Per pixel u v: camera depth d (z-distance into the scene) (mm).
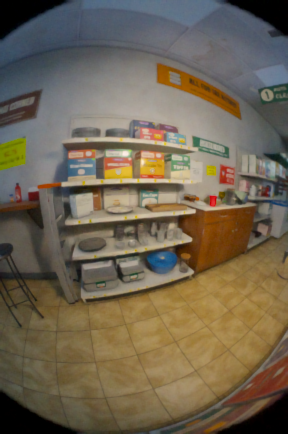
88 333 779
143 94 1214
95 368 487
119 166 1041
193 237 1509
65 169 1172
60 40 422
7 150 847
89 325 859
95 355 595
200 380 385
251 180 2207
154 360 597
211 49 738
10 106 674
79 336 730
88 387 318
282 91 632
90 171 972
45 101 864
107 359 580
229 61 860
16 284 1065
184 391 322
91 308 1049
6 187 946
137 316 1011
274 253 1765
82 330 795
